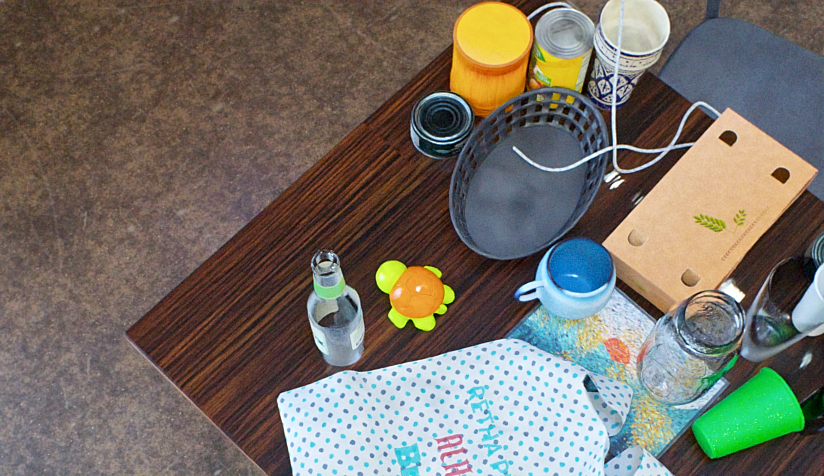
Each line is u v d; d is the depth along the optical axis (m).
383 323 1.148
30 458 1.884
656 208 1.128
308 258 1.174
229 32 2.187
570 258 1.142
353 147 1.221
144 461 1.881
